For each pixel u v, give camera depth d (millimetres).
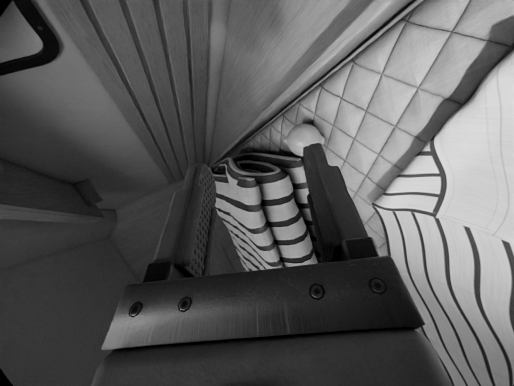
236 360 57
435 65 222
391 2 211
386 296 61
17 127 503
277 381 53
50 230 937
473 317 314
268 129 581
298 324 61
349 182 404
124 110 611
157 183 1408
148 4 395
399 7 233
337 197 99
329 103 357
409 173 277
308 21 332
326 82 350
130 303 74
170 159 1121
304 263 485
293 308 64
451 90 220
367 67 279
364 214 410
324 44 326
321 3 302
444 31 206
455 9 194
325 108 369
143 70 519
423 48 223
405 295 61
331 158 417
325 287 66
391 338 55
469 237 265
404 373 50
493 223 235
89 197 884
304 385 52
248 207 437
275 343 59
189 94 695
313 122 415
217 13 490
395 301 60
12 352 742
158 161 1065
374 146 323
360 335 57
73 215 759
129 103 596
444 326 368
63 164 715
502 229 231
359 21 239
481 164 219
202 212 123
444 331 373
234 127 808
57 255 1061
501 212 225
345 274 67
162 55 507
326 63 305
